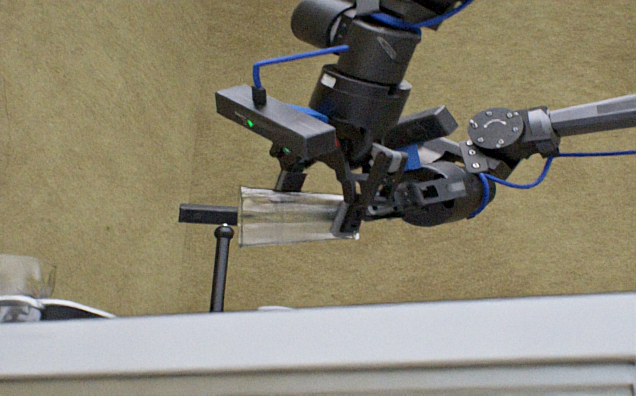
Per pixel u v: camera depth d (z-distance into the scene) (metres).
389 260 2.546
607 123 1.503
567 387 0.607
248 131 2.763
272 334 0.660
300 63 2.780
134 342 0.688
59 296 2.345
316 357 0.646
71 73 2.447
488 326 0.620
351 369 0.649
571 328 0.605
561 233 2.447
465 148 1.530
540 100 2.560
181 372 0.676
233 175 2.736
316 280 2.583
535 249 2.453
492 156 1.540
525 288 2.432
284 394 0.658
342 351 0.642
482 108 2.596
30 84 2.339
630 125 1.511
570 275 2.412
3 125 2.263
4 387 0.719
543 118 1.508
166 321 0.685
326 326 0.650
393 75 1.250
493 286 2.455
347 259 2.577
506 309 0.620
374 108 1.247
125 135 2.577
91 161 2.471
